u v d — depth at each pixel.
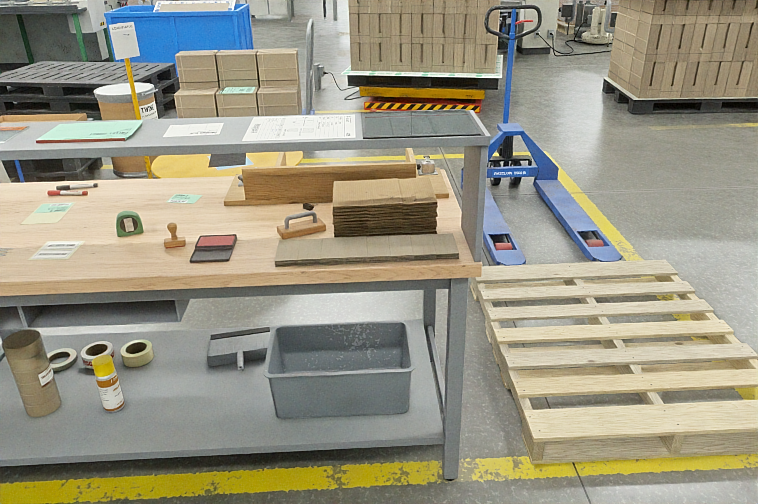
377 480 2.134
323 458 2.226
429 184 1.935
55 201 2.152
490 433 2.323
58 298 1.739
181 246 1.826
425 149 5.323
